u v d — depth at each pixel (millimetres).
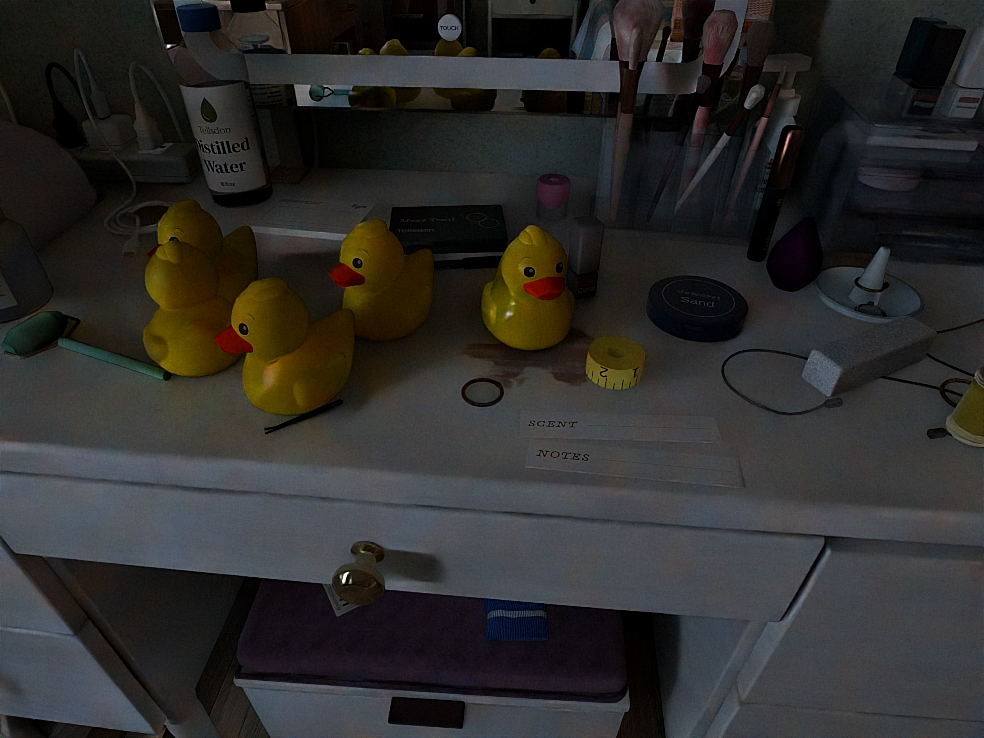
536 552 370
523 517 353
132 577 562
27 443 359
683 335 438
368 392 396
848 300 472
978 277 514
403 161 720
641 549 359
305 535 382
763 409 383
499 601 598
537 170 711
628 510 338
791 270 475
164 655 620
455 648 569
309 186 663
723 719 500
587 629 583
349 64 597
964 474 341
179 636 646
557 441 362
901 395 394
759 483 336
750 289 496
